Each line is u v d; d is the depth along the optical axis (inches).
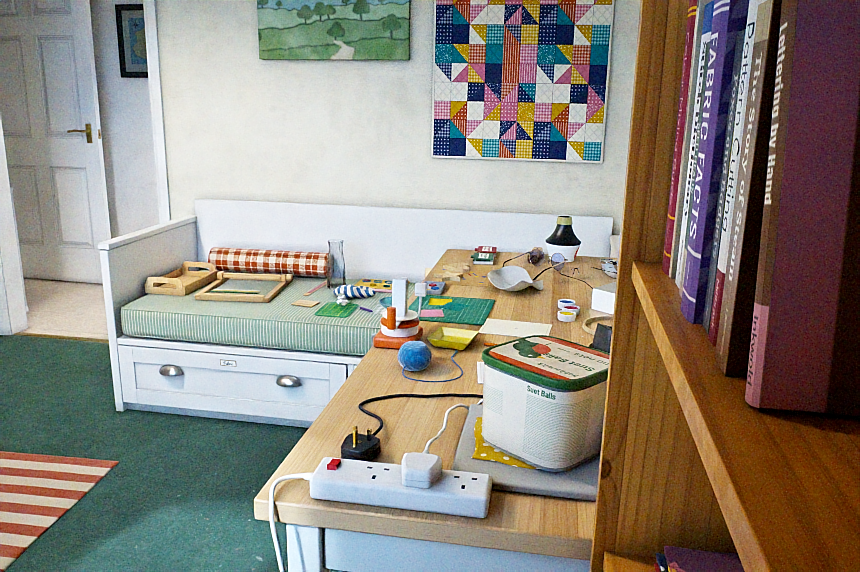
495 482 36.17
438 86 118.01
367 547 36.66
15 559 75.76
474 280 78.20
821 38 12.87
